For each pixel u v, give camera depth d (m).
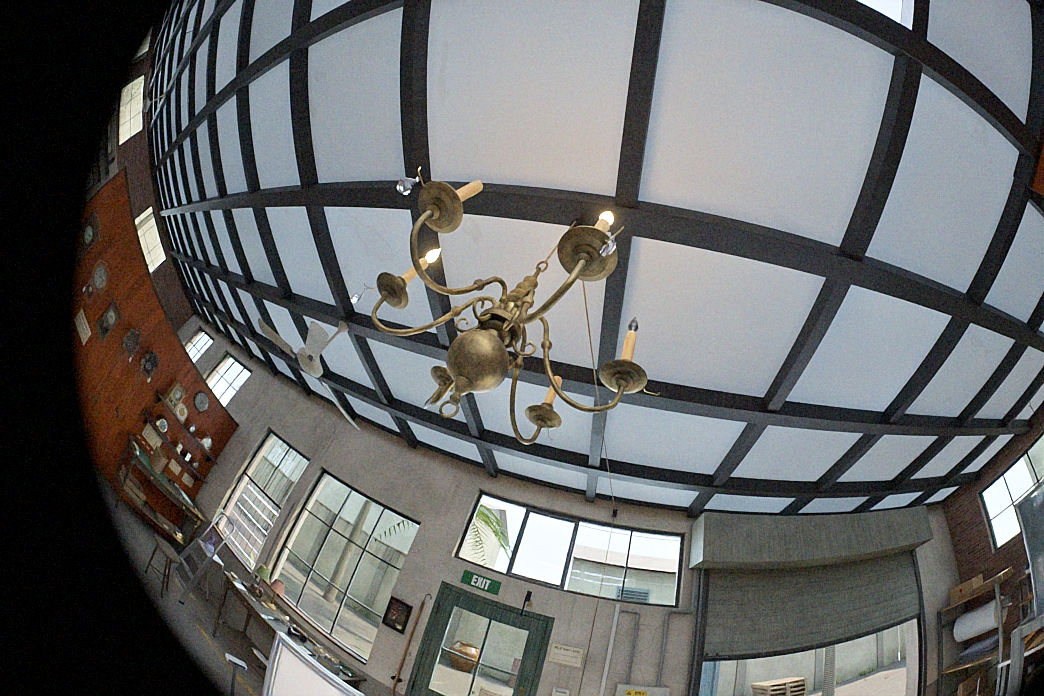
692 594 2.177
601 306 1.635
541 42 0.963
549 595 2.099
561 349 1.847
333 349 2.373
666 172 1.217
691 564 2.367
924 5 0.485
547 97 1.096
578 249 0.523
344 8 0.705
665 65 0.975
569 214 1.251
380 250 1.630
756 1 0.764
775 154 1.098
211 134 1.033
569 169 1.263
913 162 0.957
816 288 1.394
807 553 2.152
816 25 0.763
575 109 1.115
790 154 1.085
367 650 2.657
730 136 1.093
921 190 1.011
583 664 1.637
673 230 1.229
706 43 0.901
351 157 1.295
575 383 1.814
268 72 0.908
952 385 1.579
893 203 1.084
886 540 2.130
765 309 1.505
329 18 0.719
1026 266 0.977
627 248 1.324
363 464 2.643
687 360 1.760
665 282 1.506
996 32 0.392
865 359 1.575
